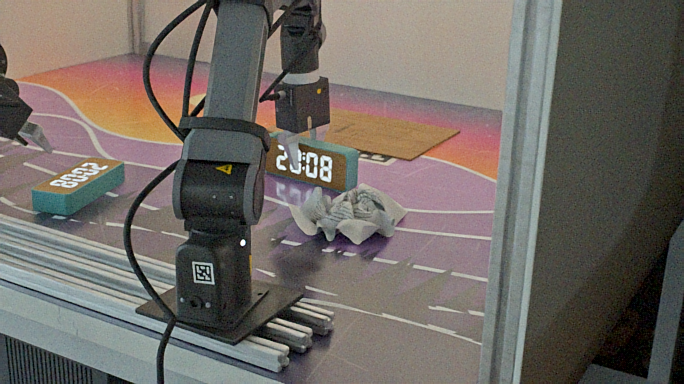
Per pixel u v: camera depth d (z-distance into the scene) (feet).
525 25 2.191
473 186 4.698
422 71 6.337
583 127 2.525
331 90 6.511
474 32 6.069
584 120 2.520
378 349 3.119
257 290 3.286
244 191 2.982
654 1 3.006
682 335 7.354
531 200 2.308
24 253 3.647
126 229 3.029
